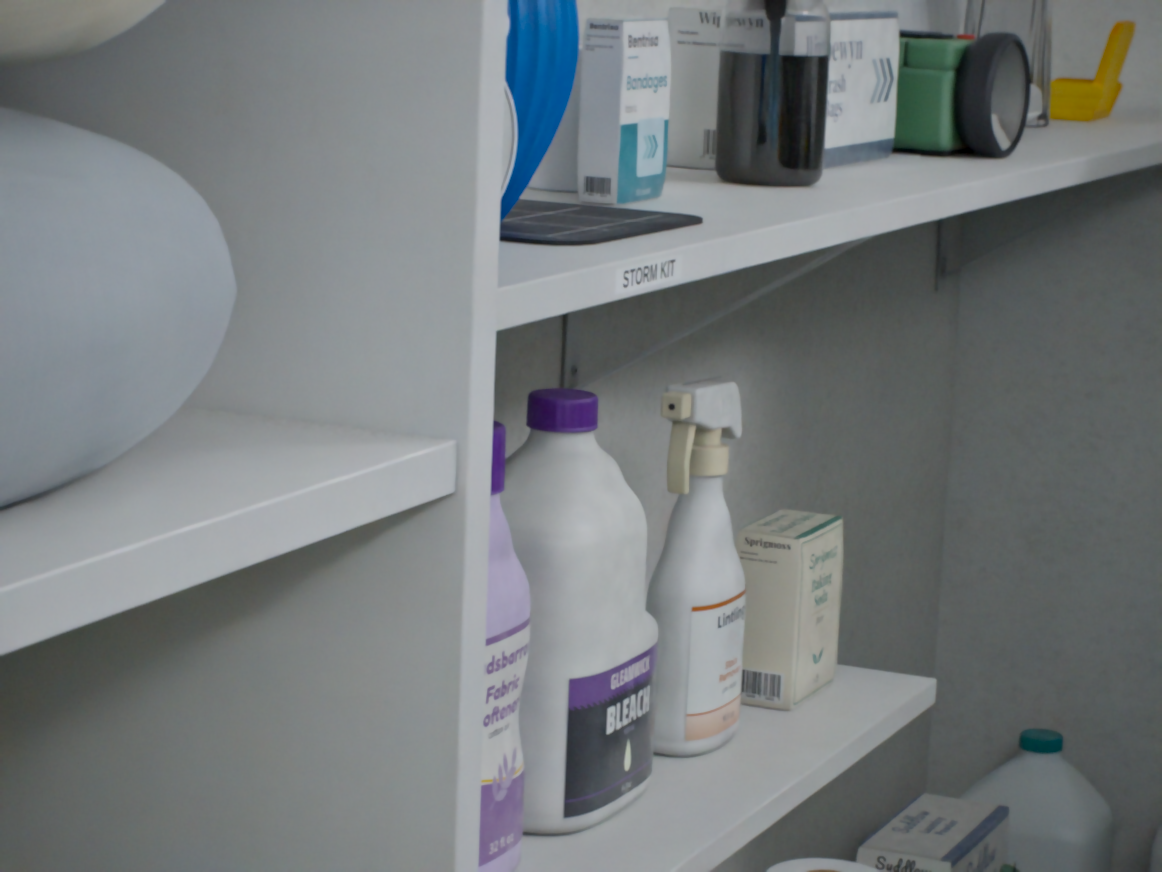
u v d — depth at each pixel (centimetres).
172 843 108.9
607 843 172.0
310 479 92.7
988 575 296.2
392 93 99.5
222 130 102.5
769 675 202.1
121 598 82.1
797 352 250.0
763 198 171.2
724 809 179.5
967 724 300.1
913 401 282.3
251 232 102.8
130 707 108.6
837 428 262.2
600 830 174.4
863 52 196.8
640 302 216.9
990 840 264.3
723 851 175.2
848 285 260.2
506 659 160.2
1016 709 297.5
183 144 103.3
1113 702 293.1
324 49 100.3
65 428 83.7
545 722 170.8
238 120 102.2
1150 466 287.1
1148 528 288.3
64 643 109.4
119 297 84.8
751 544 201.0
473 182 98.8
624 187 163.4
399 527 102.4
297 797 106.2
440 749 103.3
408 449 98.5
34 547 81.5
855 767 279.7
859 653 276.4
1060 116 257.1
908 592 288.5
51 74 105.1
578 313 205.8
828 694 207.2
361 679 104.2
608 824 175.6
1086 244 285.8
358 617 103.8
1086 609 292.5
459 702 102.7
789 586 200.4
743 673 203.0
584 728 171.7
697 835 174.2
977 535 296.0
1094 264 285.8
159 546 83.7
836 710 203.1
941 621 299.2
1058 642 294.4
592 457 173.5
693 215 157.1
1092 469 289.7
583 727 171.7
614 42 161.0
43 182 83.1
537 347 201.1
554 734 170.9
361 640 103.9
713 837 173.9
